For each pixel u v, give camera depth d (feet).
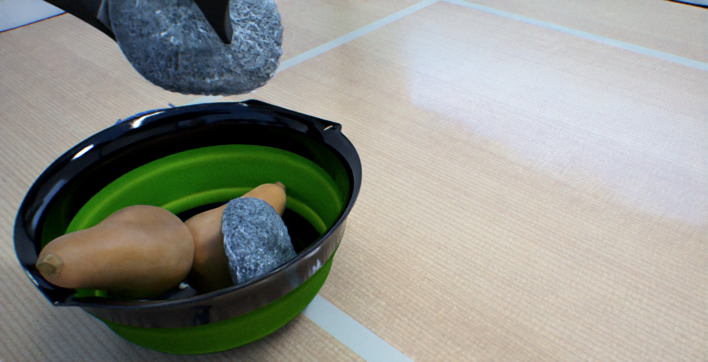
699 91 2.443
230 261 1.298
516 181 1.990
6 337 1.528
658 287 1.586
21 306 1.613
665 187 1.934
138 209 1.337
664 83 2.510
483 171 2.043
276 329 1.402
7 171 2.148
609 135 2.198
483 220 1.834
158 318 1.201
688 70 2.598
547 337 1.466
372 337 1.485
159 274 1.291
